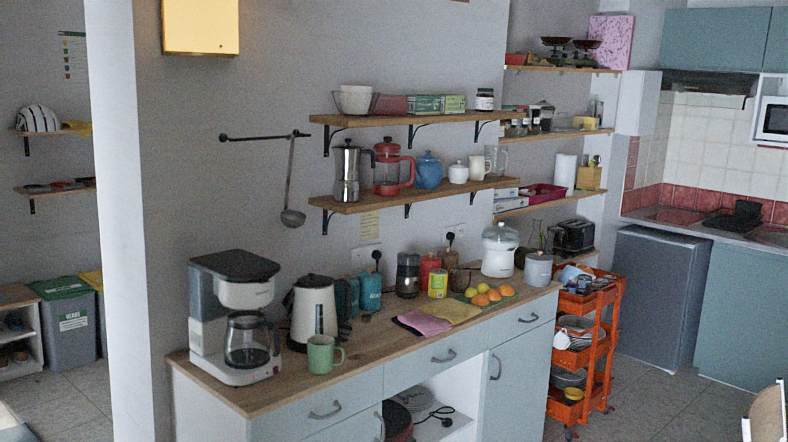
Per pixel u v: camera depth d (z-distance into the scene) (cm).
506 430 274.3
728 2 414.7
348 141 221.3
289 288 231.3
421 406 259.4
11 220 371.5
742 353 376.3
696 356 395.2
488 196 309.4
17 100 361.6
